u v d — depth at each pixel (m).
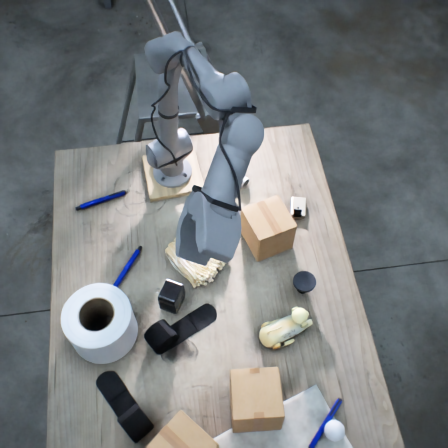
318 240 1.437
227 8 3.279
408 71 2.991
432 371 2.128
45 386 2.107
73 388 1.239
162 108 1.267
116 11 3.270
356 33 3.156
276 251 1.400
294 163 1.571
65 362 1.270
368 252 2.405
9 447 1.992
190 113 1.783
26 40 3.140
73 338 1.189
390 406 1.214
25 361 2.158
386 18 3.223
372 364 1.264
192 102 1.805
